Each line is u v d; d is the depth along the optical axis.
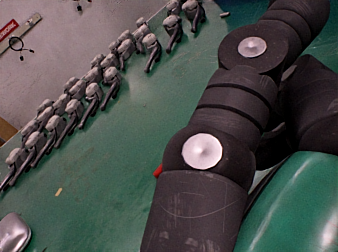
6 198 0.501
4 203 0.488
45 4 2.515
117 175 0.308
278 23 0.091
